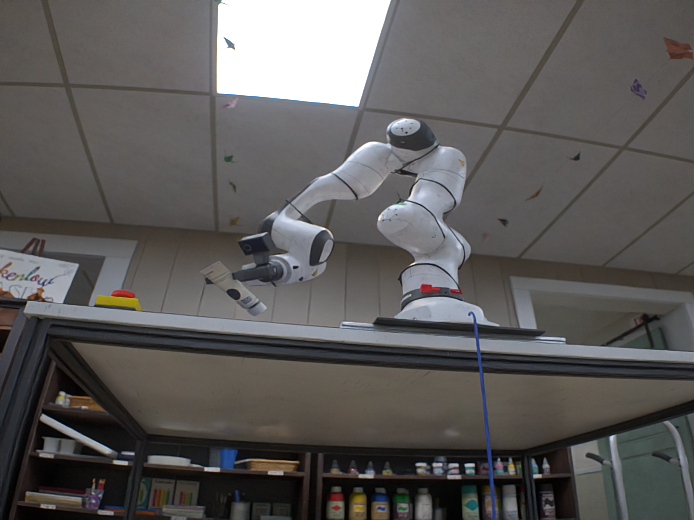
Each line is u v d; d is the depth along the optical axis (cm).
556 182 265.1
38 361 74.0
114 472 222.9
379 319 86.7
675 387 113.6
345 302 302.2
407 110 221.5
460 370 88.6
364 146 131.9
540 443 190.5
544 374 91.0
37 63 192.2
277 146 245.0
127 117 225.1
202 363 97.6
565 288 331.2
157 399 128.2
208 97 214.7
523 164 252.8
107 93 210.6
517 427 156.8
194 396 123.3
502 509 216.1
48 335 77.2
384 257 326.2
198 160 254.6
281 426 157.5
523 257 339.9
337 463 229.6
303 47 189.0
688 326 333.5
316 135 237.7
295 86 208.3
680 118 215.4
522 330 90.6
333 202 287.1
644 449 362.4
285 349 82.5
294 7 171.5
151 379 110.0
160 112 222.7
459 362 86.8
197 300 288.2
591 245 323.5
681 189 264.9
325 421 148.1
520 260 342.4
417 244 112.6
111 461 194.8
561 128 227.5
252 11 172.9
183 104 218.4
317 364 96.3
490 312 313.3
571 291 330.5
